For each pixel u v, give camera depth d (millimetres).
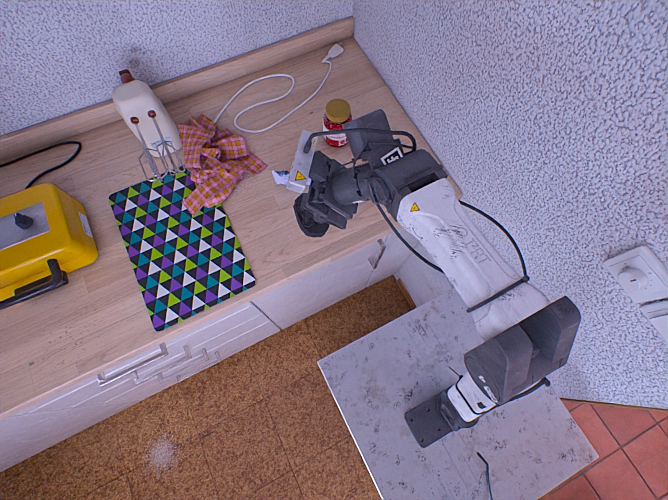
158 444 1473
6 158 883
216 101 960
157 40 821
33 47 725
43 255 696
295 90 978
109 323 755
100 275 790
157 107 778
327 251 820
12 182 864
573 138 548
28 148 886
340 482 1438
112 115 911
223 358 1468
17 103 802
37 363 726
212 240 818
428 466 694
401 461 696
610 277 597
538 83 562
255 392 1546
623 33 432
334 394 734
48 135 880
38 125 856
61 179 870
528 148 635
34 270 717
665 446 1509
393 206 443
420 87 855
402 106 970
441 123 840
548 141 591
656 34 404
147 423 1498
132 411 1513
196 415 1511
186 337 941
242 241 824
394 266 1468
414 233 435
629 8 417
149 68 869
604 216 558
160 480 1431
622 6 422
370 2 897
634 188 498
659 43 405
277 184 877
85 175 875
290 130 932
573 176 577
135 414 1509
